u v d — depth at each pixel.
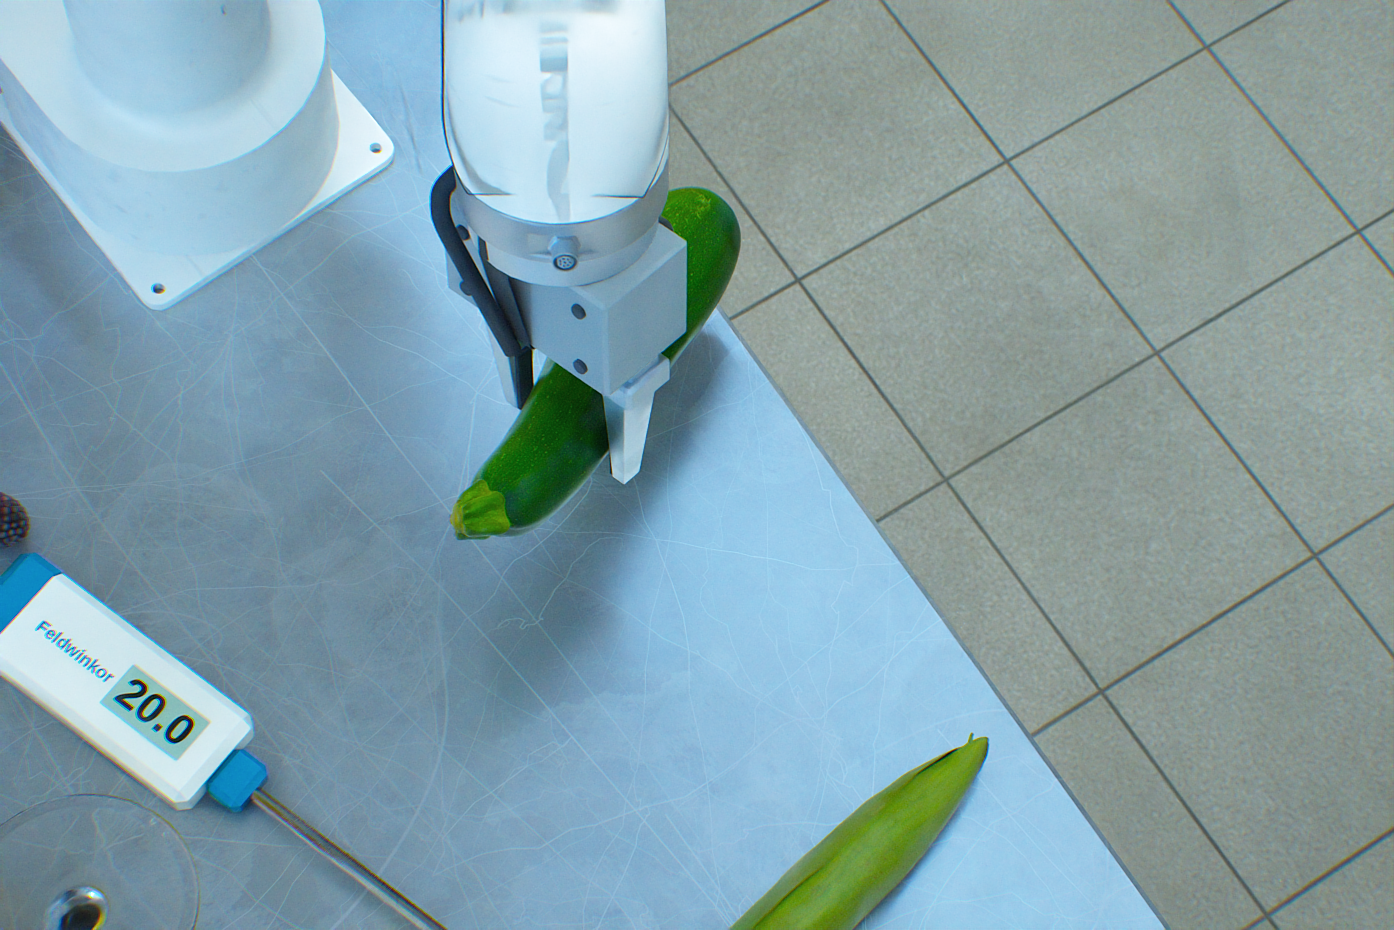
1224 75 2.433
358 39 1.352
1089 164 2.392
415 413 1.276
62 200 1.309
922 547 2.247
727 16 2.433
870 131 2.395
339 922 1.183
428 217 1.316
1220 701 2.208
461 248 1.088
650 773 1.215
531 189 1.039
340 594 1.241
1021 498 2.268
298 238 1.308
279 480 1.260
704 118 2.392
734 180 2.370
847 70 2.418
